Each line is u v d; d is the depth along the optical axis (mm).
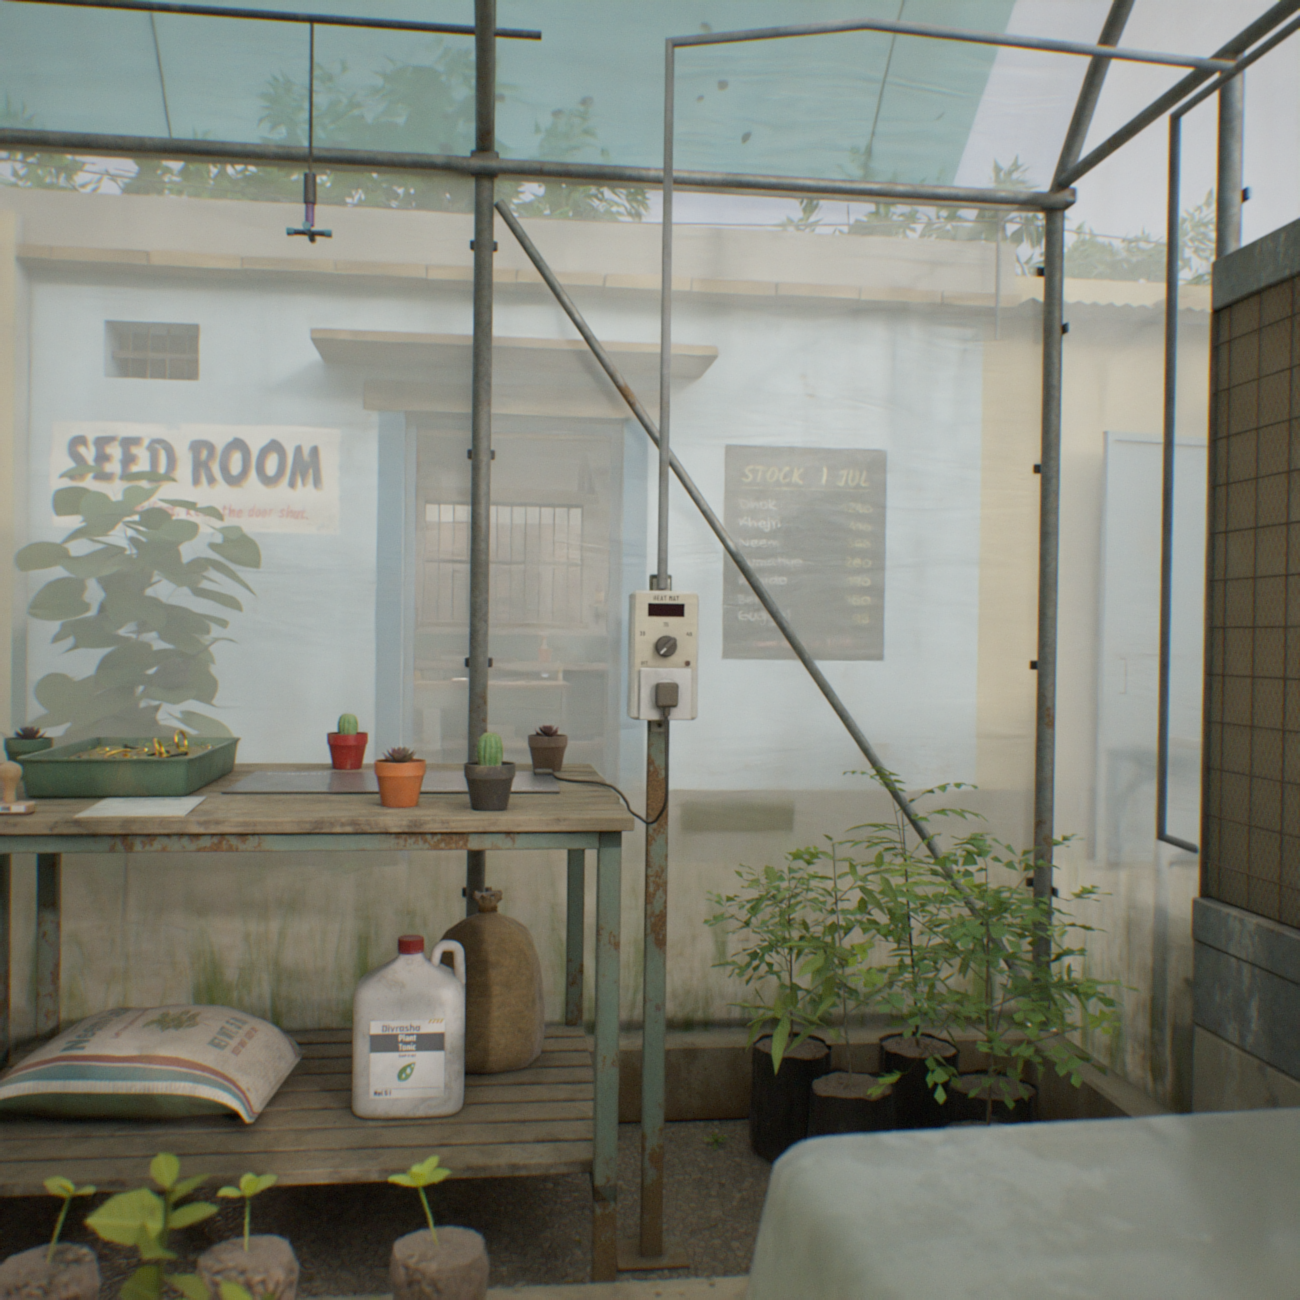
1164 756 2230
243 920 2615
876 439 2769
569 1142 1968
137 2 2079
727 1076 2673
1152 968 2389
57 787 1958
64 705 2564
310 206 2119
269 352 2607
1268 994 1912
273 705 2611
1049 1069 2649
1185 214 2307
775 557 2744
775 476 2741
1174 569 2321
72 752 2187
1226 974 2021
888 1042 2547
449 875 2671
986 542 2808
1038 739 2801
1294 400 1899
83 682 2568
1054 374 2780
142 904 2589
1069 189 2744
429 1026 2049
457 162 2574
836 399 2757
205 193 2587
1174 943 2314
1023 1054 1917
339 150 2545
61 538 2556
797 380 2745
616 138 2641
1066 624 2762
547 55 2518
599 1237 1870
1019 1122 2232
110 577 2569
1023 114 2683
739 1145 2540
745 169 2708
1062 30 2561
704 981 2743
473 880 2635
